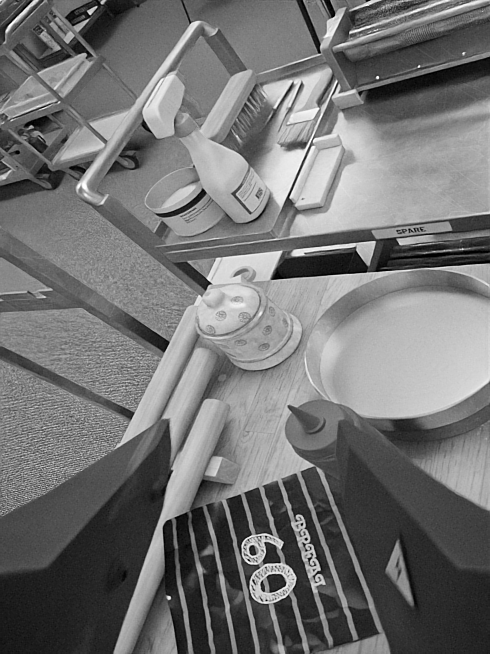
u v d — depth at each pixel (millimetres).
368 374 556
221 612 510
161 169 2936
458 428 498
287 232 751
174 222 834
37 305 839
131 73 4147
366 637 444
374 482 95
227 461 582
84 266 2688
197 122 3081
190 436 589
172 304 2172
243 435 623
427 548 76
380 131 792
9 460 2059
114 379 2059
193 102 715
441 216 636
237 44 3505
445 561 71
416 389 521
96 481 91
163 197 881
